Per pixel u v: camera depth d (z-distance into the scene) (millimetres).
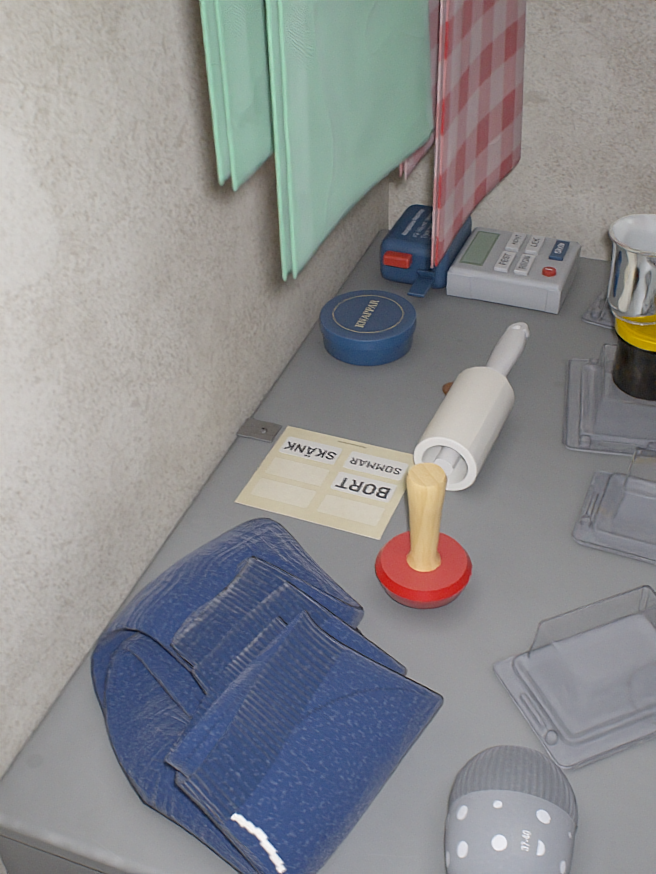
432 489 658
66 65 554
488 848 525
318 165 475
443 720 646
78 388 631
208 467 845
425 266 1037
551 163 1096
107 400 667
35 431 595
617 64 1011
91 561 689
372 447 860
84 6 559
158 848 585
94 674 669
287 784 538
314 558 762
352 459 847
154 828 595
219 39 418
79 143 580
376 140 538
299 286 965
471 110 756
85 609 694
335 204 507
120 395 682
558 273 1011
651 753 622
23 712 644
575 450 848
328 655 595
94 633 713
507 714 648
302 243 474
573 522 782
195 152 715
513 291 1015
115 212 631
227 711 554
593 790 604
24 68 521
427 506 667
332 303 982
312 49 441
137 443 718
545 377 930
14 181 532
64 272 591
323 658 592
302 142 450
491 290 1024
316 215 485
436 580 699
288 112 428
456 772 617
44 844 598
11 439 574
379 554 724
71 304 605
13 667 622
